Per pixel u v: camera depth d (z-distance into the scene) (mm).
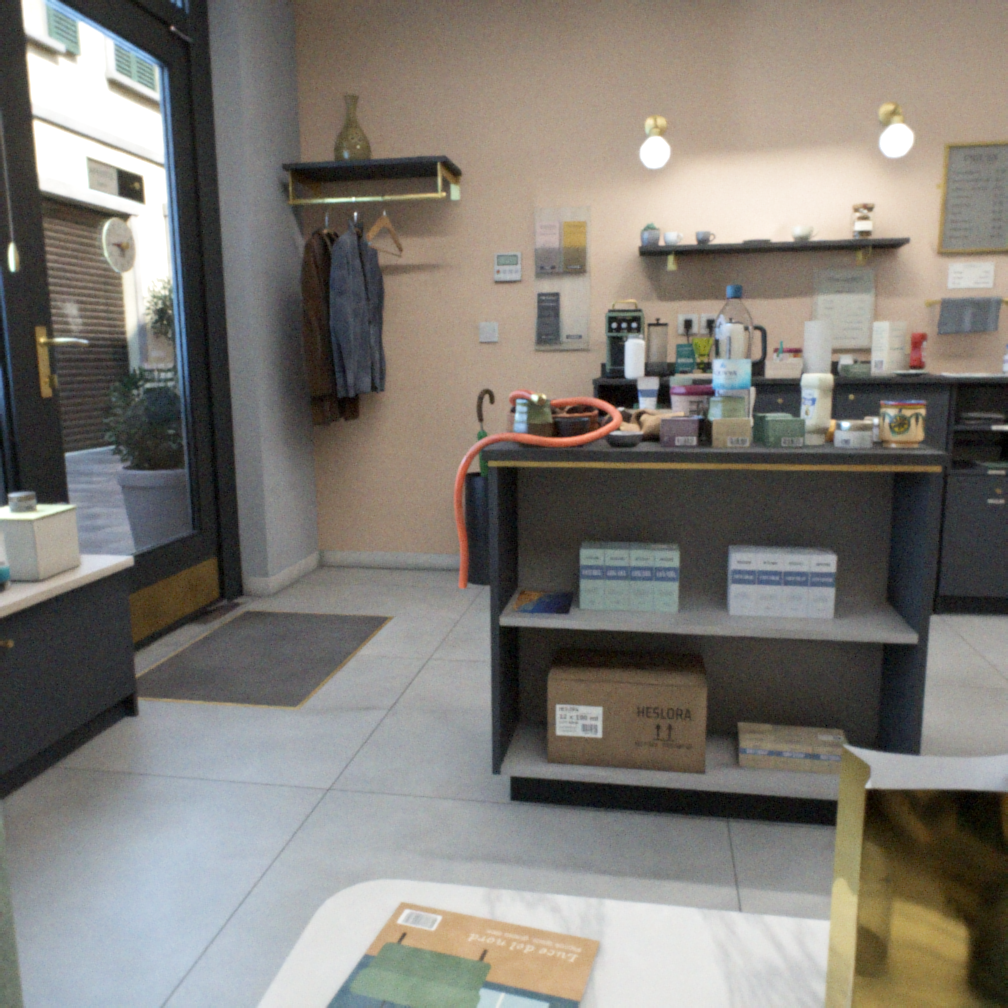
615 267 3764
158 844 1806
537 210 3770
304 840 1816
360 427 4081
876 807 629
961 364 3589
